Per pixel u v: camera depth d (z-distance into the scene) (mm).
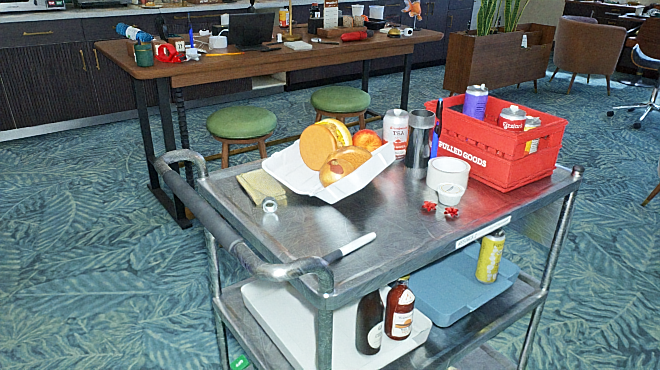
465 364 1478
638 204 2947
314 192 1006
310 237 883
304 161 1109
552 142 1088
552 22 7229
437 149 1196
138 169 3235
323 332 761
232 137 2172
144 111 2717
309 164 1100
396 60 5652
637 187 3158
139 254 2366
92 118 3939
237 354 1808
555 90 5272
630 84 5536
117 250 2392
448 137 1150
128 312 1997
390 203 1006
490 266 1275
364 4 5059
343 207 986
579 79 5742
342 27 2939
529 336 1364
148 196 2900
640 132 4115
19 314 1973
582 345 1888
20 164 3265
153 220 2654
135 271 2244
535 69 4927
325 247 855
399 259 813
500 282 1240
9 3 3336
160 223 2628
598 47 4833
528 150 1105
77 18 3538
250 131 2176
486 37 4247
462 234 889
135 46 2069
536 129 1027
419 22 5639
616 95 5146
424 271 1351
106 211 2730
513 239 2562
